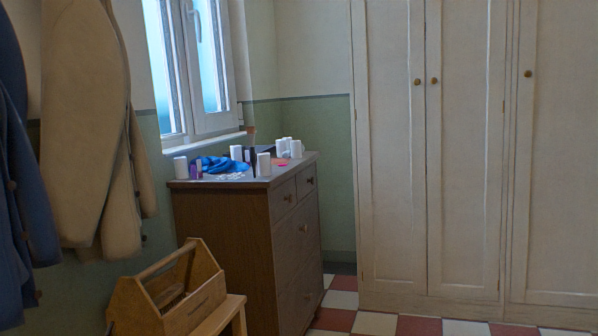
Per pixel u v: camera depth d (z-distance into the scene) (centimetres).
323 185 263.5
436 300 196.5
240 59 216.4
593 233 171.1
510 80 168.0
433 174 184.9
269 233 138.0
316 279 192.0
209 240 145.9
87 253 107.7
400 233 195.8
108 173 98.7
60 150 94.0
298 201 166.4
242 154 172.7
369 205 196.8
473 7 167.3
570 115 164.9
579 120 164.3
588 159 166.1
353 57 184.9
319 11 241.9
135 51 132.7
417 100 180.5
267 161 139.6
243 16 211.1
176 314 108.5
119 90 98.1
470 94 174.3
